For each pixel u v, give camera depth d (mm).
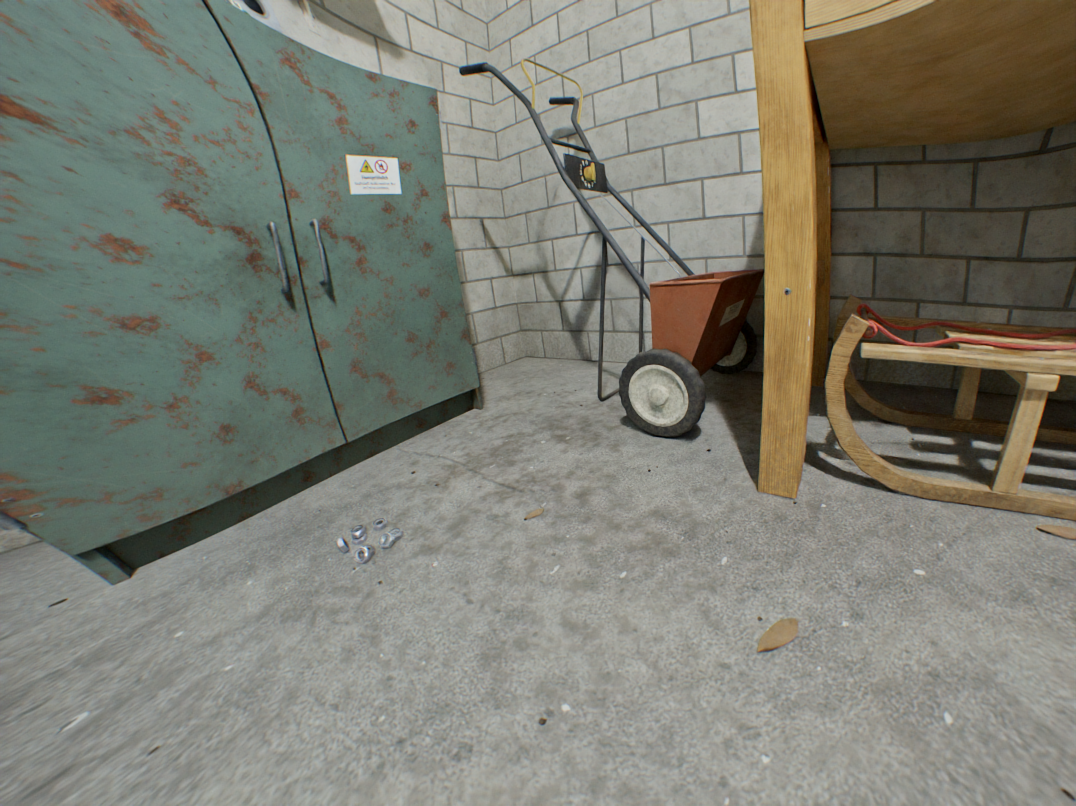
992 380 883
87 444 433
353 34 874
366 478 759
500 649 377
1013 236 753
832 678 311
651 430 851
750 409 957
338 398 741
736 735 275
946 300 888
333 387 729
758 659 345
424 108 792
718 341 955
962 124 599
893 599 383
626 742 278
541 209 1429
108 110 432
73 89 421
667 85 1039
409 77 1037
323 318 692
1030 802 216
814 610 392
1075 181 670
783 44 381
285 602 421
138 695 327
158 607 421
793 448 567
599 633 395
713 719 292
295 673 328
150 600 434
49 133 411
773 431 575
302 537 560
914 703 271
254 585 447
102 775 280
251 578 460
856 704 281
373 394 814
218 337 524
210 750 276
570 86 1185
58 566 529
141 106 447
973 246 809
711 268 1193
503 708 310
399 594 451
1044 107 541
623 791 239
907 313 953
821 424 839
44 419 414
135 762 282
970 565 401
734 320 1006
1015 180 714
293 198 594
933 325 643
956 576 391
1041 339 502
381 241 779
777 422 567
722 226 1129
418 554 529
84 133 422
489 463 796
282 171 568
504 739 281
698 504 610
